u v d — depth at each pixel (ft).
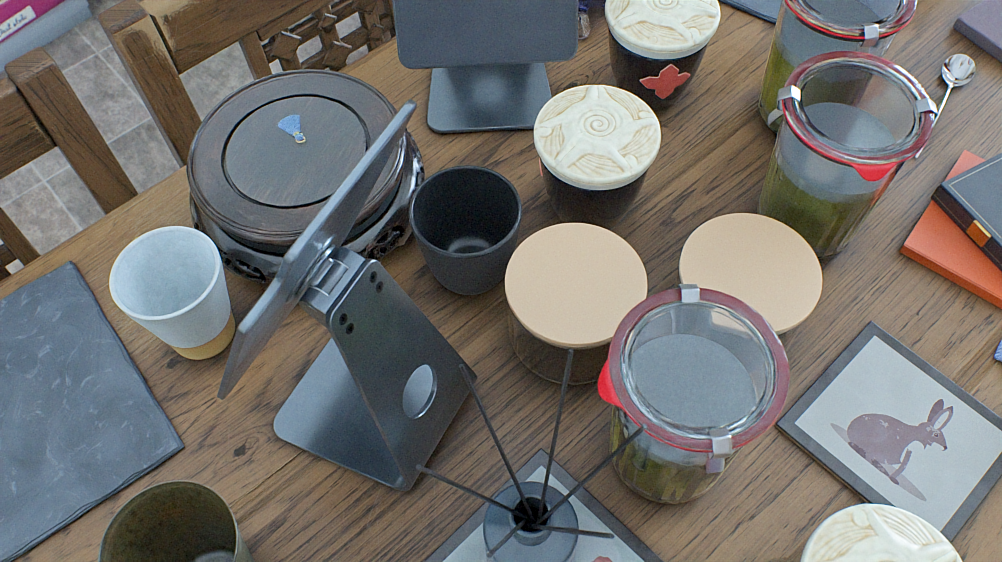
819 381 2.208
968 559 1.991
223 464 2.141
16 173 5.786
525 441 2.160
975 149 2.616
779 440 2.151
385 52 2.867
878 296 2.356
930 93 2.734
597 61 2.828
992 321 2.308
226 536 1.938
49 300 2.373
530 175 2.590
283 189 2.246
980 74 2.777
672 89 2.585
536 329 2.031
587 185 2.210
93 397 2.220
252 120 2.370
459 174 2.273
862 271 2.399
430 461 2.139
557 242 2.156
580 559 1.989
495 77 2.769
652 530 2.041
